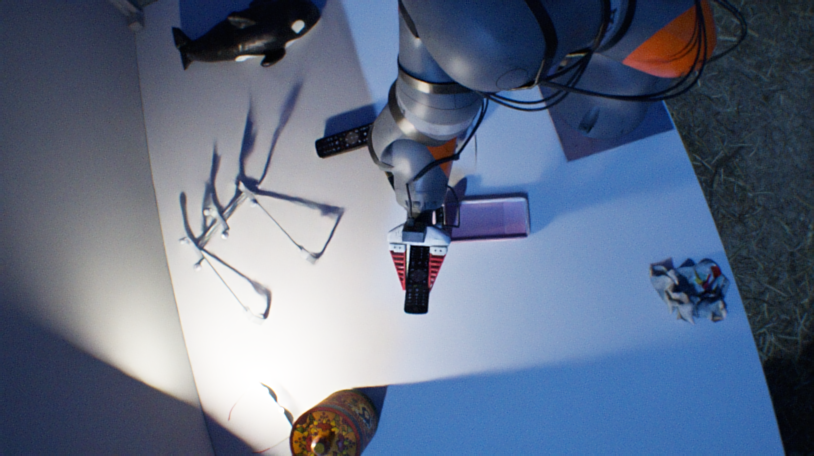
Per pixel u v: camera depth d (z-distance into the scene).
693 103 1.911
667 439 0.990
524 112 1.133
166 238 1.165
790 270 1.768
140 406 0.877
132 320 0.946
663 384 1.010
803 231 1.786
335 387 1.073
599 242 1.071
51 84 0.867
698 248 1.048
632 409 1.008
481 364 1.054
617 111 0.996
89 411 0.737
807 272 1.759
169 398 0.981
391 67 1.181
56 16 0.919
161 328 1.042
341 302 1.102
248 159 1.177
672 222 1.063
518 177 1.111
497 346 1.057
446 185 0.922
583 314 1.050
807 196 1.806
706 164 1.868
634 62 0.710
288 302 1.113
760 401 0.980
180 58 1.244
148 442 0.860
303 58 1.207
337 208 1.137
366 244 1.117
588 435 1.008
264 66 1.196
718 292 1.028
